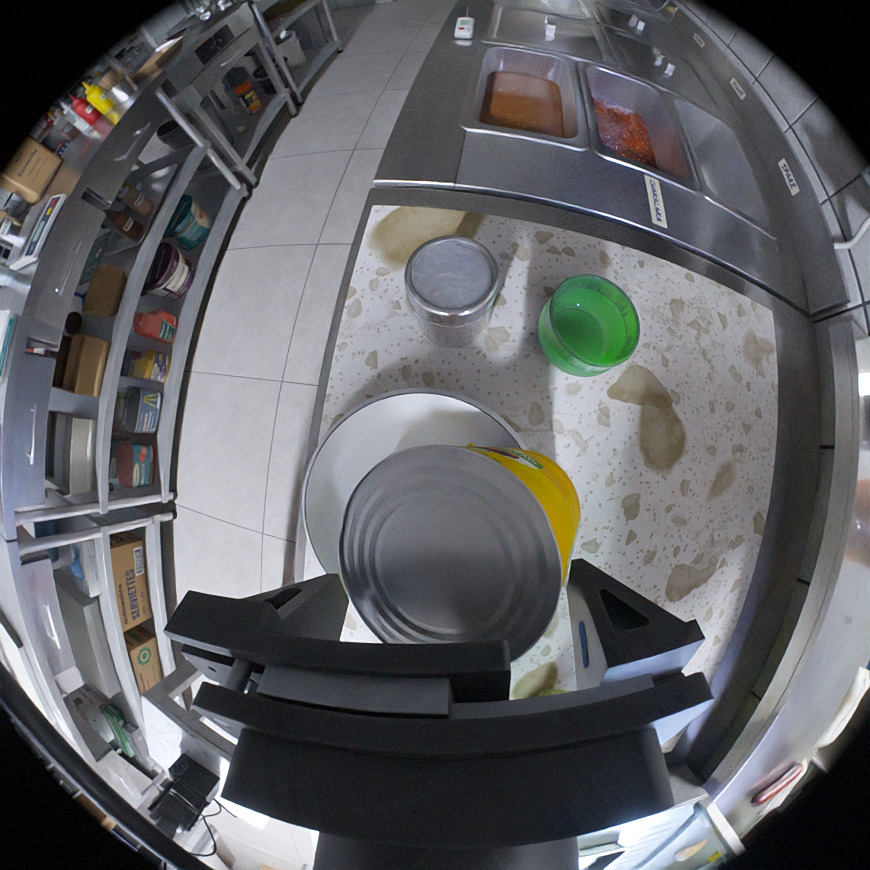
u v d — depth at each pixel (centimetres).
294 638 6.5
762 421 30.2
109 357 82.1
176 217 100.0
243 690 5.7
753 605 29.7
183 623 6.5
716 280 30.9
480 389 31.9
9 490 40.3
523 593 9.1
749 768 17.8
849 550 18.3
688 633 7.2
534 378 31.6
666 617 7.9
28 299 38.9
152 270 99.7
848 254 19.1
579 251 31.7
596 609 9.0
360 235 33.0
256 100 102.1
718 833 11.0
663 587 30.5
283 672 5.9
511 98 38.5
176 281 108.1
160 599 111.7
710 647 29.8
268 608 7.3
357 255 32.9
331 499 31.2
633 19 31.4
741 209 36.1
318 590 10.1
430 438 31.1
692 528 30.5
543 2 33.1
